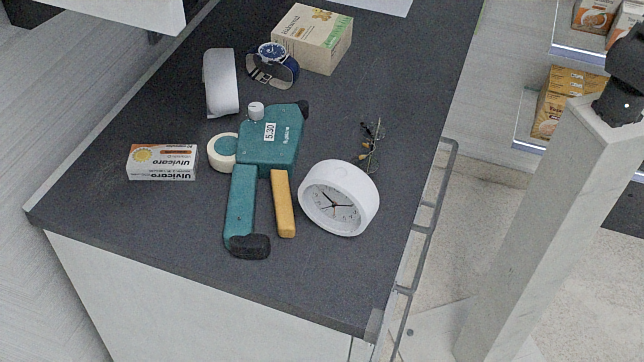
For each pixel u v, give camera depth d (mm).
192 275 669
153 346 891
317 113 846
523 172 1922
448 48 966
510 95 1734
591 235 1051
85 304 864
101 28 755
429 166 785
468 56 1690
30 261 750
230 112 805
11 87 636
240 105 851
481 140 1893
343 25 908
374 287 654
